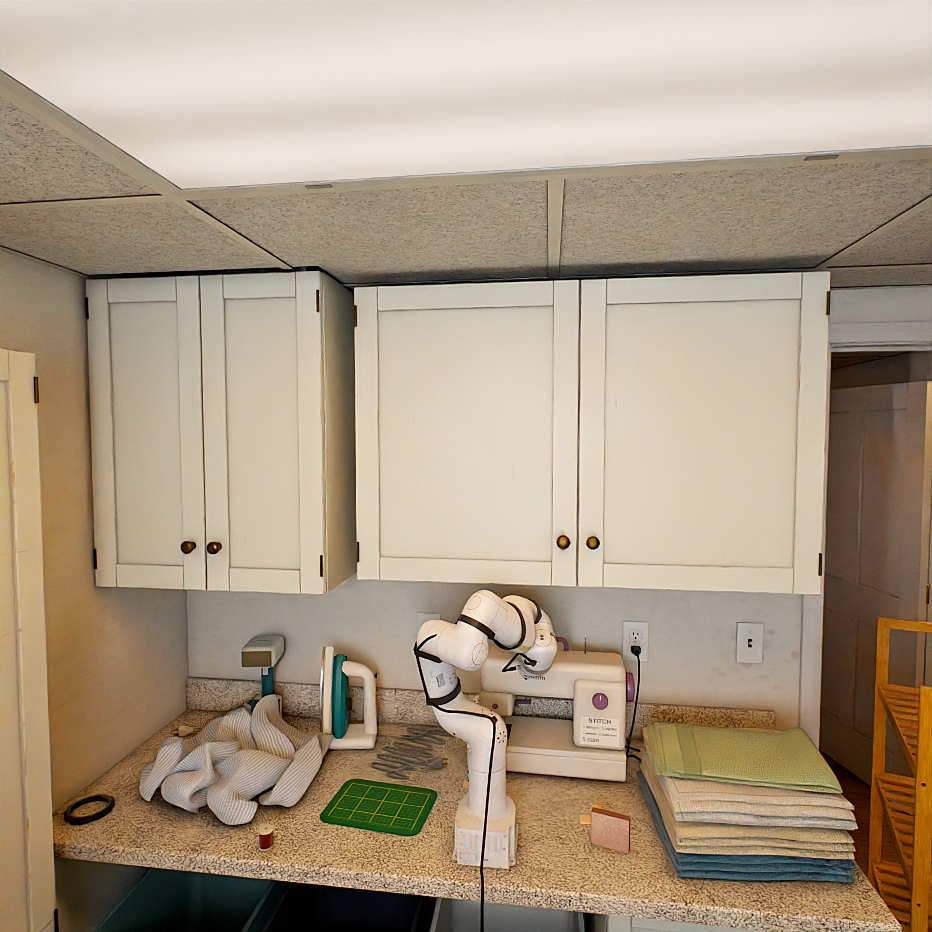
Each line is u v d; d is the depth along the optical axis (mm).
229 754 1488
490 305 1431
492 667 1580
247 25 565
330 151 818
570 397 1417
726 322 1369
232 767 1442
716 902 1134
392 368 1479
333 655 1703
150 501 1501
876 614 3015
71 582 1460
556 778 1540
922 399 2748
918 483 2772
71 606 1461
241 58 615
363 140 788
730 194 979
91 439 1505
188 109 712
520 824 1359
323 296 1428
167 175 894
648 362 1397
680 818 1189
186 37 582
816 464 1352
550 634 1385
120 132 766
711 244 1239
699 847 1186
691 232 1165
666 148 810
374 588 1842
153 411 1487
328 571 1469
